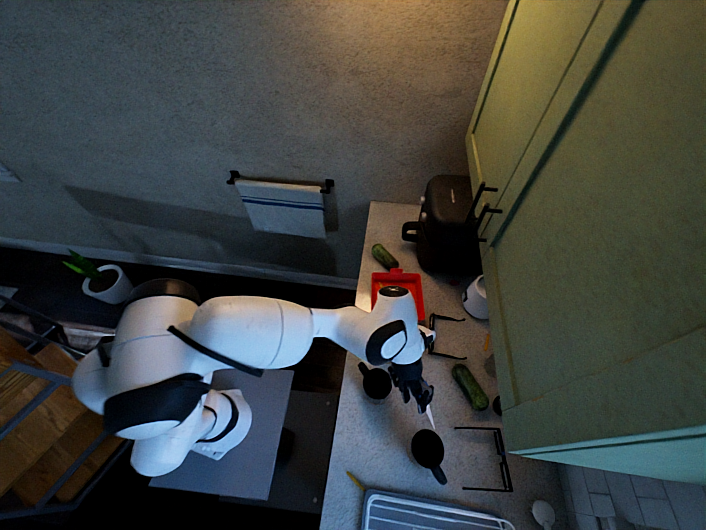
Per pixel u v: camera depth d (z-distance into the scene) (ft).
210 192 5.301
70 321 6.780
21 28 3.497
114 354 1.314
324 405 5.701
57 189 5.852
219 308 1.359
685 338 0.736
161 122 4.268
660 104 0.907
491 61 2.598
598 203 1.128
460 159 4.067
